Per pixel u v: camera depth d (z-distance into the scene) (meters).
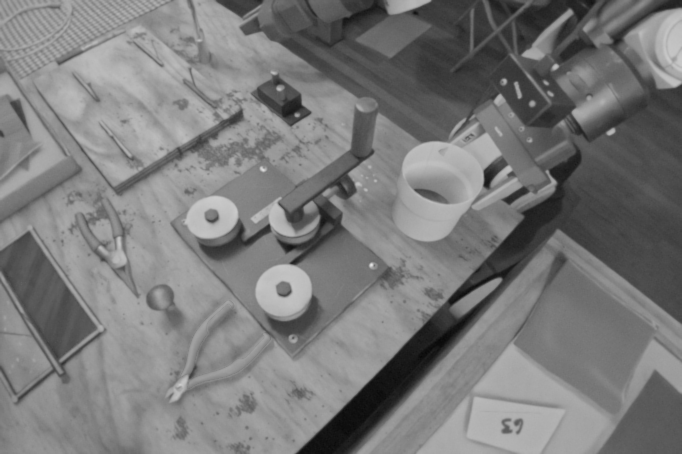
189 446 0.392
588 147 1.777
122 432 0.395
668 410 0.440
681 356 0.467
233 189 0.541
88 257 0.496
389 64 2.017
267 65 0.690
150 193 0.548
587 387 0.436
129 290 0.476
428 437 0.422
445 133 1.787
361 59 2.031
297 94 0.613
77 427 0.394
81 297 0.463
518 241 1.325
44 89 0.627
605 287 0.516
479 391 0.454
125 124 0.588
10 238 0.505
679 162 1.758
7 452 0.373
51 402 0.405
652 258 1.491
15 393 0.405
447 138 1.772
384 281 0.492
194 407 0.412
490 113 0.440
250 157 0.585
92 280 0.481
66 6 0.776
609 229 1.555
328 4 0.538
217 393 0.421
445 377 0.455
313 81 0.672
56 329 0.443
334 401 0.421
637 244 1.522
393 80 1.956
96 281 0.480
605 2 0.371
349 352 0.448
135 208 0.535
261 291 0.430
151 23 0.751
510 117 0.427
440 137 1.774
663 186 1.679
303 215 0.477
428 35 2.156
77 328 0.445
